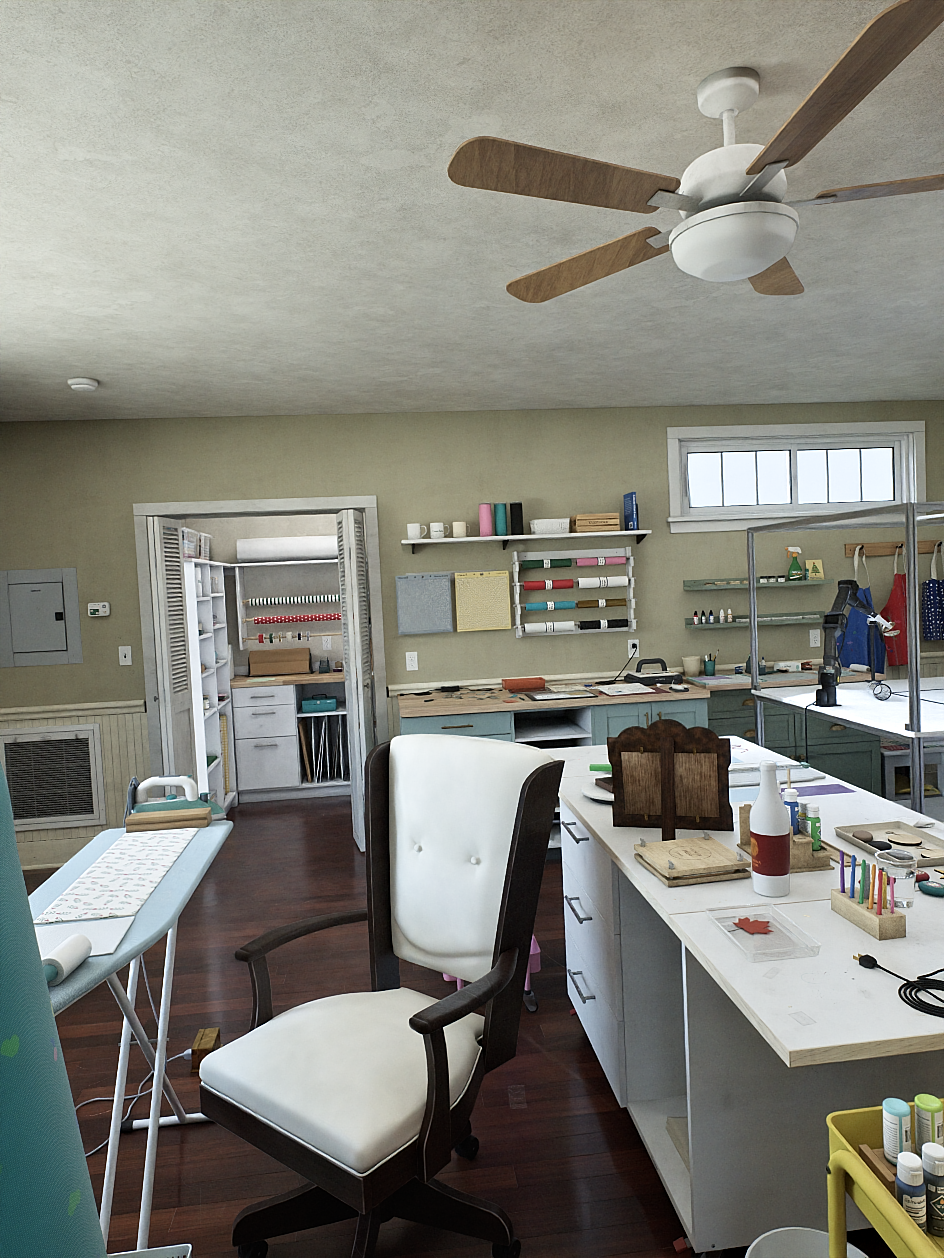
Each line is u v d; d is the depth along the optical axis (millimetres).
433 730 4397
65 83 1667
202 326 3217
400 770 2336
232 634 6585
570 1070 2612
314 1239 1982
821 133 1505
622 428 5146
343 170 2066
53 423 4760
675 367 4209
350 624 4758
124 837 2329
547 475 5105
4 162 1954
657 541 5204
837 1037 1220
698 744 2150
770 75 1752
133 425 4812
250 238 2438
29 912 1145
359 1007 2014
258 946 2053
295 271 2706
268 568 6595
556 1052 2715
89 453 4790
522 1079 2577
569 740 5008
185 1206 2108
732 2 1521
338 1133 1626
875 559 5377
